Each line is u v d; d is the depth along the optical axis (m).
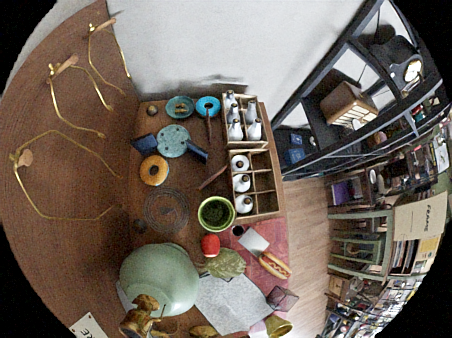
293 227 1.239
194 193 0.434
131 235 0.354
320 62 0.394
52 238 0.074
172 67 0.412
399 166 0.835
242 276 0.366
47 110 0.085
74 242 0.123
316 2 0.160
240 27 0.292
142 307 0.109
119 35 0.227
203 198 0.434
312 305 0.928
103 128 0.266
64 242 0.098
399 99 0.138
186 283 0.189
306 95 0.546
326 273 1.103
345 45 0.251
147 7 0.177
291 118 0.825
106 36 0.173
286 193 1.336
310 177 1.304
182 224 0.395
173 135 0.449
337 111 0.441
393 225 0.481
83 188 0.187
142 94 0.506
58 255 0.071
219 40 0.335
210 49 0.365
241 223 0.429
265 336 0.722
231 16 0.255
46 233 0.065
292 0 0.180
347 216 1.046
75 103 0.153
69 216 0.131
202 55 0.385
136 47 0.294
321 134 0.503
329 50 0.327
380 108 0.614
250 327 0.285
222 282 0.345
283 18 0.248
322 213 1.335
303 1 0.172
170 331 0.233
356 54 0.279
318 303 0.938
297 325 0.794
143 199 0.399
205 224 0.348
